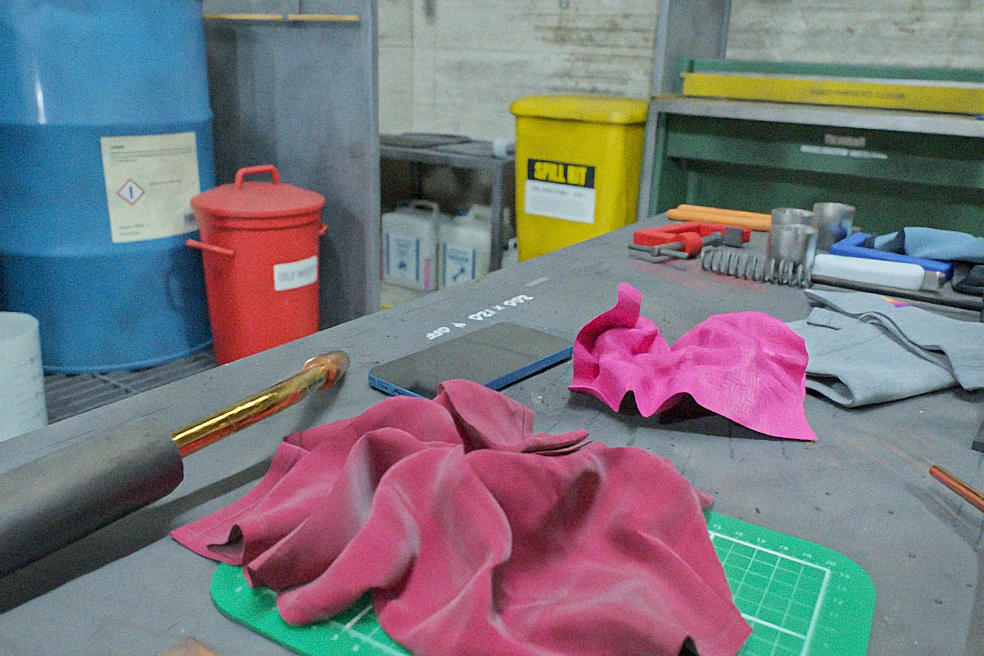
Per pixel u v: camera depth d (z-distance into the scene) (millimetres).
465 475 313
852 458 445
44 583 317
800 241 790
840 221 934
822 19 2817
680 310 697
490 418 425
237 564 325
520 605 303
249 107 2185
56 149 1736
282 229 1827
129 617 300
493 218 3075
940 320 621
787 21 2884
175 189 1907
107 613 302
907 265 783
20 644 285
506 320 653
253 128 2197
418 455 342
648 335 518
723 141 2584
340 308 2176
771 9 2904
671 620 297
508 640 264
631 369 476
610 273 808
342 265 2130
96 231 1813
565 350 564
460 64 3736
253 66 2136
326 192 2096
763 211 2765
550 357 551
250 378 519
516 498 315
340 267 2136
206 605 309
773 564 342
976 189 2339
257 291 1854
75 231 1799
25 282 1838
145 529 355
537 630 285
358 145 1989
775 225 825
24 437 432
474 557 300
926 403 523
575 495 330
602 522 342
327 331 611
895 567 349
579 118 2627
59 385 1850
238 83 2187
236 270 1836
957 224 2425
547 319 659
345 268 2126
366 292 2084
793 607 316
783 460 440
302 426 457
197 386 504
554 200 2821
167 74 1826
